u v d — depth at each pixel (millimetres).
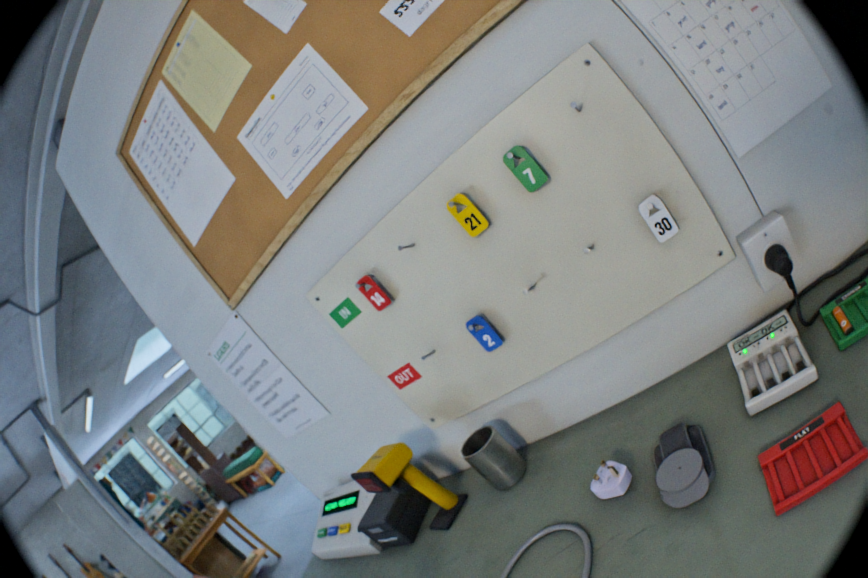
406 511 740
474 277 612
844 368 304
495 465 653
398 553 709
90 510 2286
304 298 755
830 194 374
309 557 2942
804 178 385
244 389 955
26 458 2707
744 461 355
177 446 6671
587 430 642
